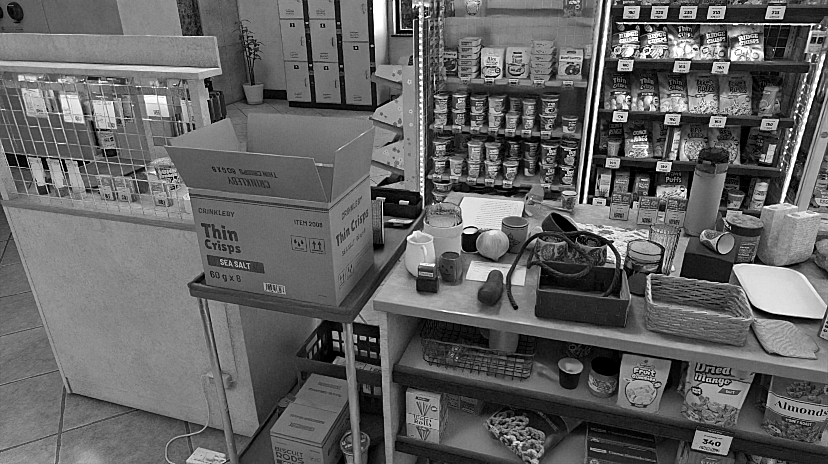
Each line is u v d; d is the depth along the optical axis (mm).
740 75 2918
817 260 1451
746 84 2898
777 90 2818
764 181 2955
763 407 1303
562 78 3132
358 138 1323
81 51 1728
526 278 1400
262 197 1309
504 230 1510
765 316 1229
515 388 1361
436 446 1521
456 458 1496
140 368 2123
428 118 3601
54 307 2134
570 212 1783
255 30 7967
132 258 1894
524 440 1490
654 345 1142
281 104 7926
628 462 1380
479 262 1478
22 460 2024
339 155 1235
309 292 1382
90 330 2123
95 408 2268
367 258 1543
